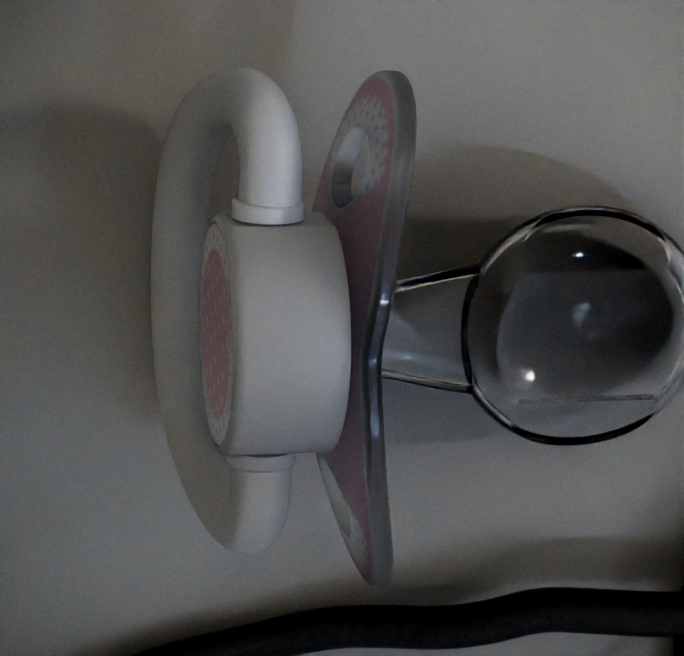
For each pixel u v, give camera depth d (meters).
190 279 0.225
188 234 0.222
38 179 0.233
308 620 0.233
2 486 0.246
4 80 0.231
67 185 0.232
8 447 0.244
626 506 0.223
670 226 0.213
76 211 0.233
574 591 0.219
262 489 0.202
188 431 0.223
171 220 0.221
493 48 0.213
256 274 0.189
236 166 0.226
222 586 0.241
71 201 0.233
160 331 0.226
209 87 0.203
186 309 0.225
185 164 0.217
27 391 0.241
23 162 0.233
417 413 0.227
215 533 0.211
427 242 0.222
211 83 0.203
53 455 0.243
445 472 0.228
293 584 0.238
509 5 0.212
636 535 0.224
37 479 0.244
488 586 0.231
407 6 0.215
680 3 0.206
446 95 0.216
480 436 0.226
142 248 0.232
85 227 0.233
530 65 0.213
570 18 0.210
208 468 0.218
